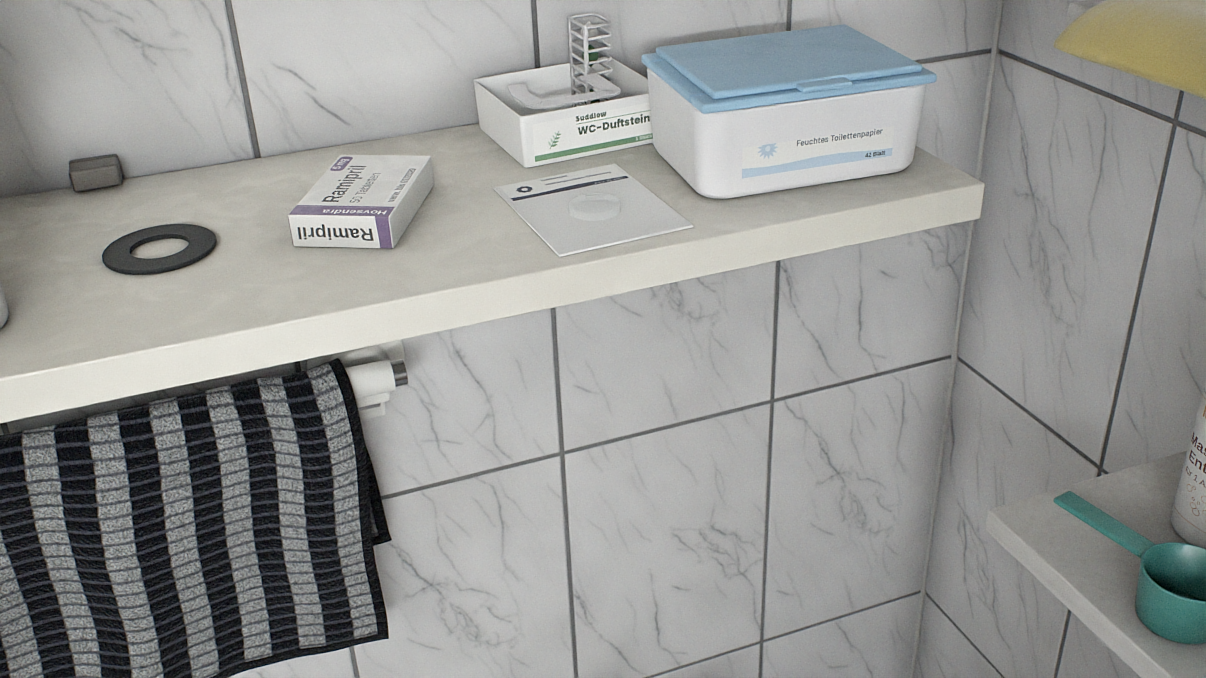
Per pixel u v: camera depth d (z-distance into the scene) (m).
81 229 0.706
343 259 0.658
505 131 0.784
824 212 0.691
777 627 1.232
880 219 0.704
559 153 0.771
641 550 1.111
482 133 0.829
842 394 1.112
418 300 0.617
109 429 0.786
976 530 1.170
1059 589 0.737
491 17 0.824
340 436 0.838
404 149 0.806
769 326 1.042
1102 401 0.958
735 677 1.244
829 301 1.054
